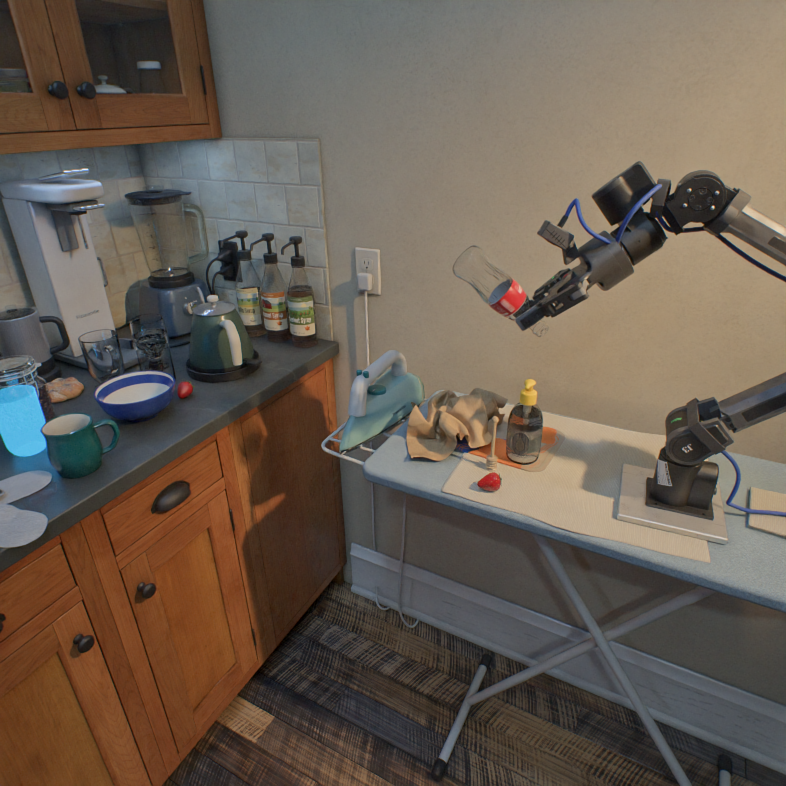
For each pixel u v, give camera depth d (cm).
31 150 103.9
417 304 136.1
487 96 109.3
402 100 117.5
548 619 156.8
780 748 136.9
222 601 135.8
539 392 130.1
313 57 122.9
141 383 121.5
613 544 86.2
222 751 145.0
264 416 134.2
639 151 100.9
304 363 140.2
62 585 94.9
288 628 165.0
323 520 170.3
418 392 127.7
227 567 133.6
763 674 132.5
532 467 103.8
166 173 156.4
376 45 115.4
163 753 126.9
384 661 167.7
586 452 108.5
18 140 101.6
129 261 162.8
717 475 87.5
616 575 140.9
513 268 120.9
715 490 89.9
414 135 119.3
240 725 151.0
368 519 176.8
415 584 176.5
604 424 125.7
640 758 141.8
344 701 156.7
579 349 121.3
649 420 120.4
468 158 115.9
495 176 114.8
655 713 150.3
